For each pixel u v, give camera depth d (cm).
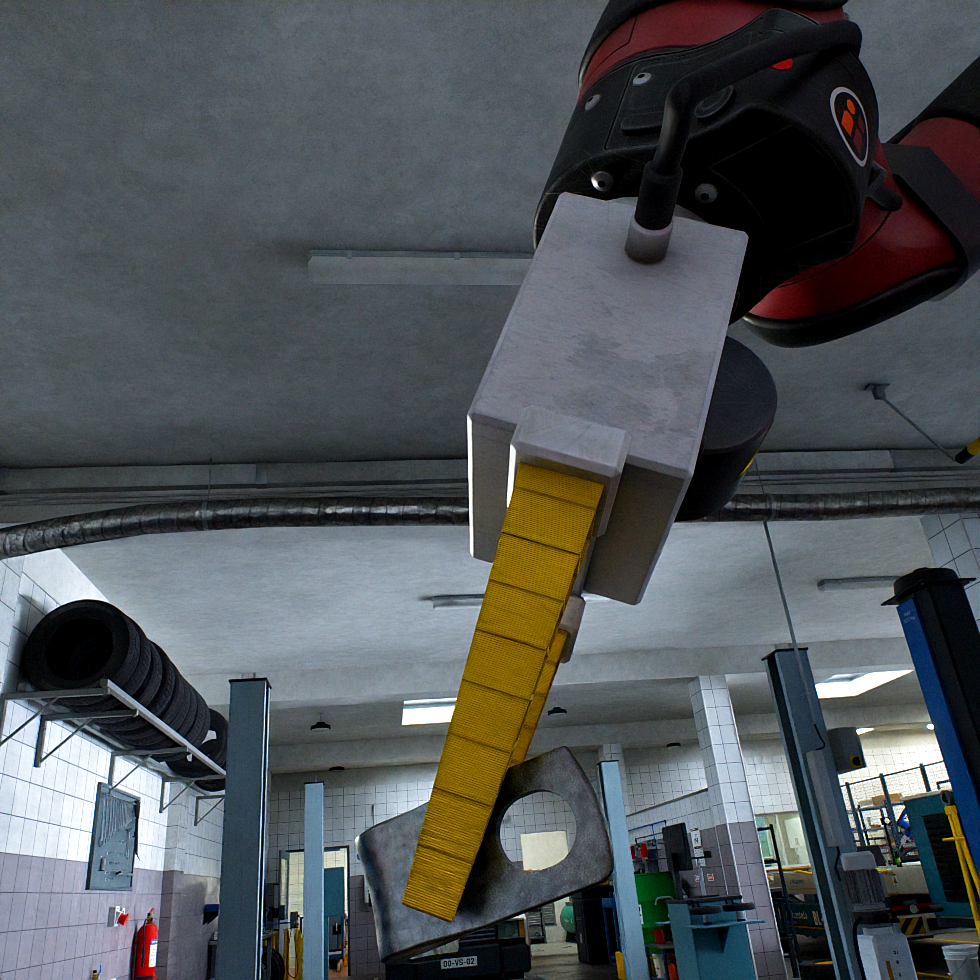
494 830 15.9
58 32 234.6
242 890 398.2
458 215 310.9
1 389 386.4
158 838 781.4
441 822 14.9
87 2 227.6
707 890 958.1
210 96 257.0
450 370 403.0
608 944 1220.7
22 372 376.0
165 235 307.8
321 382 403.1
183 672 861.9
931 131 39.4
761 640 944.2
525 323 20.7
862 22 252.7
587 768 1637.7
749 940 823.8
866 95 24.4
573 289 21.4
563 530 16.4
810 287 37.1
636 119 24.5
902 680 1239.6
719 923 586.2
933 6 249.8
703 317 20.9
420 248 325.1
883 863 1232.2
